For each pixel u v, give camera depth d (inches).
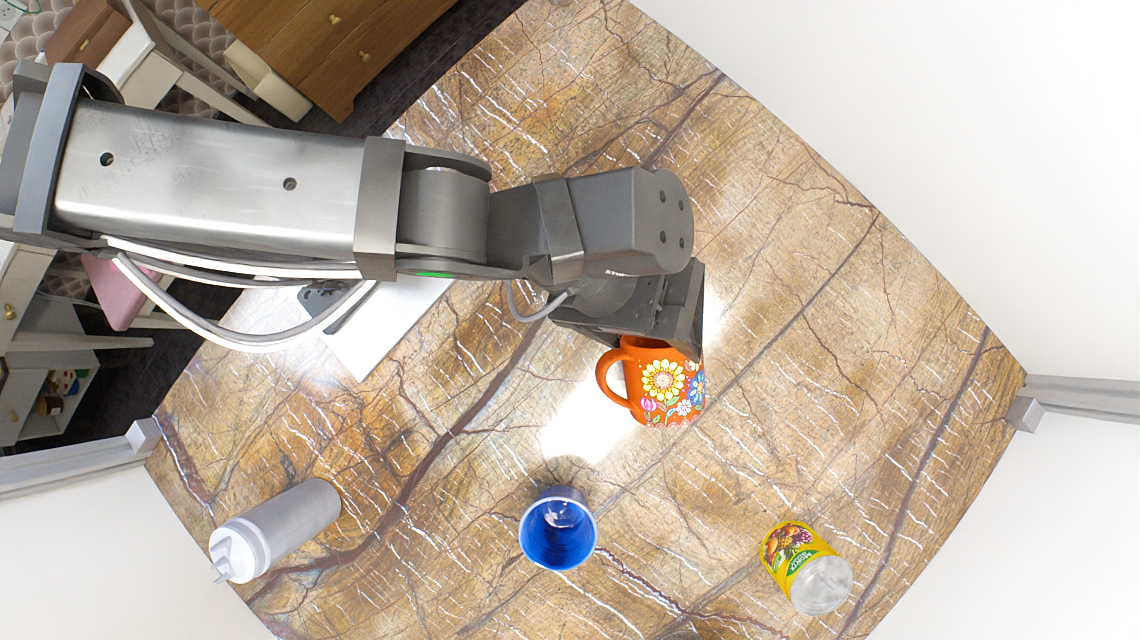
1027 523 14.91
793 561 16.05
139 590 13.80
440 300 21.52
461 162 9.22
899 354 20.61
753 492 19.59
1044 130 11.18
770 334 20.98
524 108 23.27
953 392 20.12
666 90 23.35
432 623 18.46
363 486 19.84
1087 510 12.45
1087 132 9.82
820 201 22.14
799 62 18.59
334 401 20.64
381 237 8.07
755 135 22.84
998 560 14.88
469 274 9.38
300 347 21.15
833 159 21.98
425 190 8.76
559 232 9.32
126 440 18.71
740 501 19.52
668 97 23.28
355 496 19.74
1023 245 15.12
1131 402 12.63
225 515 19.38
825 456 19.79
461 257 8.85
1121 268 11.26
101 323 54.24
